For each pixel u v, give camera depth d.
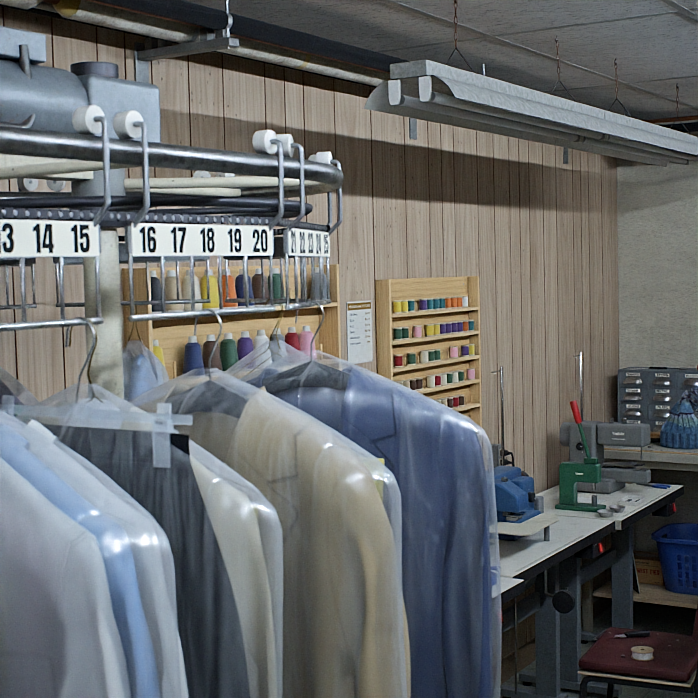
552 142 4.013
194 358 3.242
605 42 3.859
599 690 4.851
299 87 3.763
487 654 1.915
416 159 4.400
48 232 1.392
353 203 4.039
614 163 6.156
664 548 5.639
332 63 3.570
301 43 3.250
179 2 2.822
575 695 4.899
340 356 3.821
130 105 1.982
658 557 5.869
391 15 3.367
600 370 6.016
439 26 3.537
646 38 3.800
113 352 2.022
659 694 4.878
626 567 5.430
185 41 3.043
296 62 3.435
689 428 5.527
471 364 4.750
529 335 5.273
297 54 3.415
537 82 4.652
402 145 4.313
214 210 2.016
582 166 5.782
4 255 1.337
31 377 2.840
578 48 3.959
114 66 2.000
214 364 3.308
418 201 4.416
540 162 5.355
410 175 4.364
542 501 4.614
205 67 3.372
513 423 5.146
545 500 5.123
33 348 2.845
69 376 2.945
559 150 5.539
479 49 3.924
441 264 4.573
